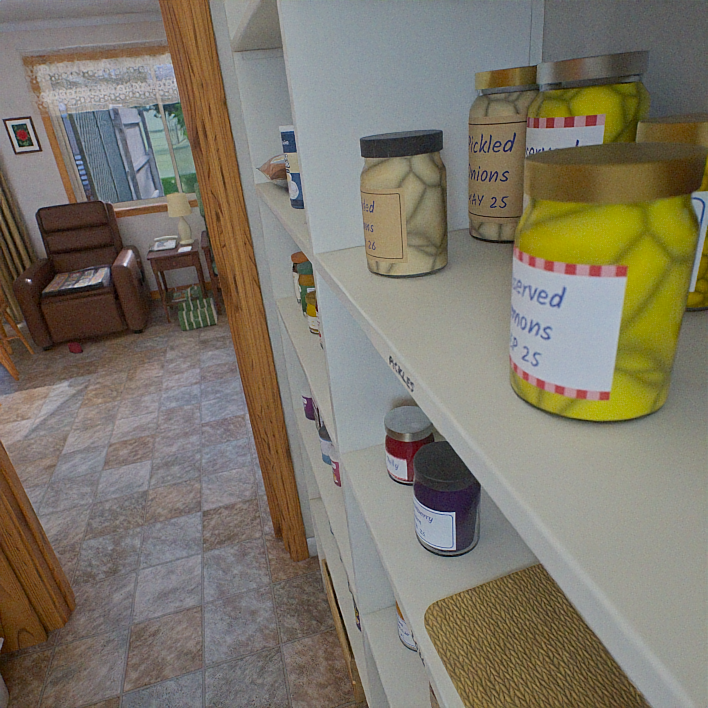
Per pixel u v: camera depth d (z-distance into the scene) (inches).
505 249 22.36
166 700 63.48
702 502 8.50
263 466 78.92
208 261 174.28
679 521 8.20
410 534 24.02
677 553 7.67
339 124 22.84
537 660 18.12
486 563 22.16
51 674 67.97
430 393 12.43
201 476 102.06
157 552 85.30
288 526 77.46
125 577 81.26
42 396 139.51
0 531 65.64
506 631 19.18
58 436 120.53
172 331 172.66
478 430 10.87
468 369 13.24
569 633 18.88
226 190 56.33
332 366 27.60
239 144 55.56
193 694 63.82
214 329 170.62
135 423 122.38
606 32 20.09
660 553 7.69
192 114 57.67
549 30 23.17
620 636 6.85
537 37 23.54
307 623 71.00
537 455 9.96
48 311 161.12
